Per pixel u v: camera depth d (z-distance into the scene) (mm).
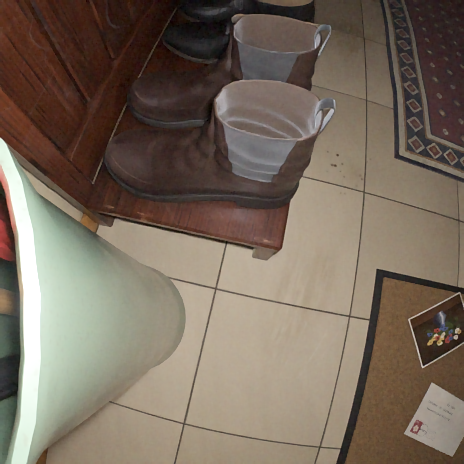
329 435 460
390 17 709
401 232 552
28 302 79
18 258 83
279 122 338
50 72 288
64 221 157
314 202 567
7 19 196
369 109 625
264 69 318
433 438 437
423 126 605
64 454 446
